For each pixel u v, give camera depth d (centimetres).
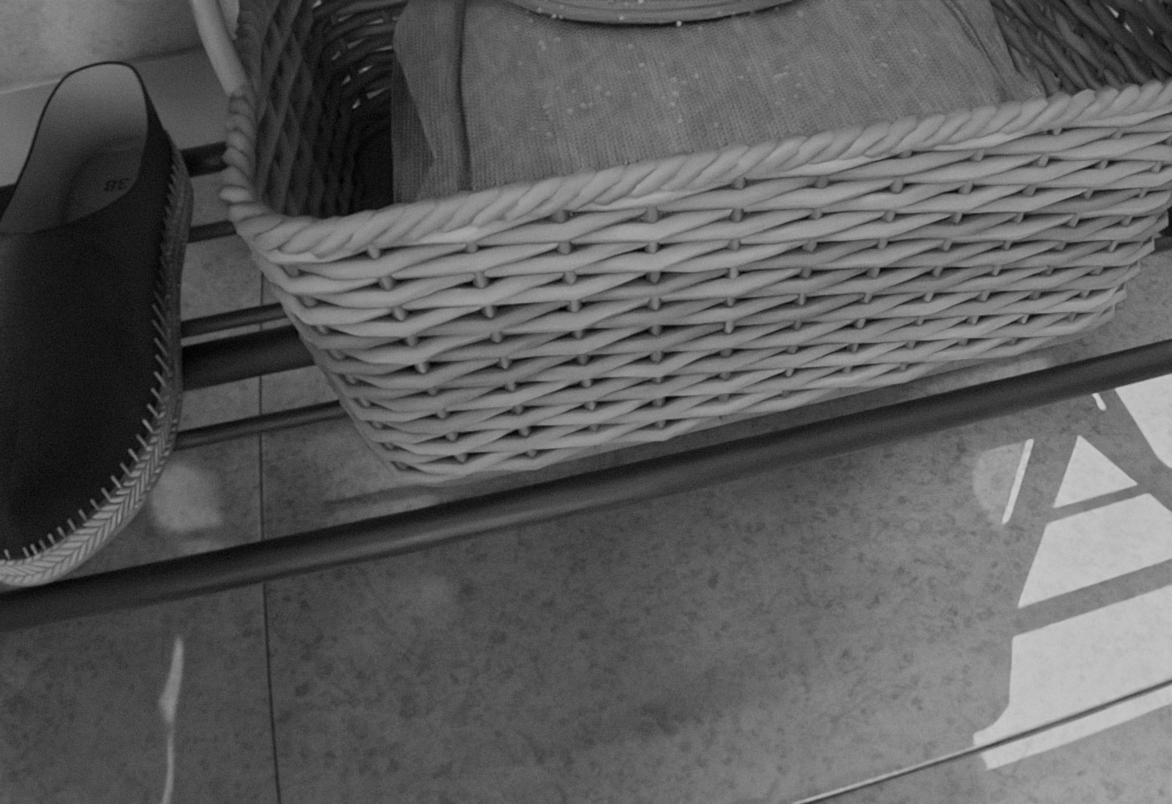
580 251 35.1
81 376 38.1
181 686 46.3
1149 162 43.1
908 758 49.1
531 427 44.0
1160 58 47.1
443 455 40.6
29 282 38.2
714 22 49.1
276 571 39.2
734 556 55.5
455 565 53.1
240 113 33.8
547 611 52.1
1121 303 71.1
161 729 44.7
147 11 64.4
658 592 53.6
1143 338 69.1
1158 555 58.1
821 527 57.3
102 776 42.6
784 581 54.8
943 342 47.3
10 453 35.6
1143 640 54.5
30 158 44.4
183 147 70.8
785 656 52.0
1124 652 53.9
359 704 47.3
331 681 47.9
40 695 44.5
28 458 35.6
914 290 43.3
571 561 54.1
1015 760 49.5
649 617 52.6
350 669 48.4
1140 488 61.1
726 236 36.8
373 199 52.1
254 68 35.8
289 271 31.8
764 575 54.9
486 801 45.2
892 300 43.5
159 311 44.0
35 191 44.4
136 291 41.8
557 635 51.3
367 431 39.1
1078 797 48.4
